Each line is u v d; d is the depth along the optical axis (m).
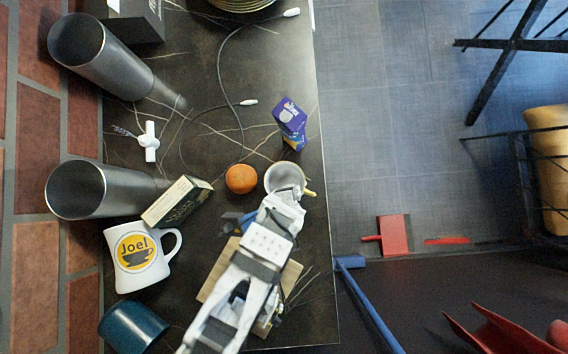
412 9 1.480
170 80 0.504
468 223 1.361
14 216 0.330
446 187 1.380
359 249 1.351
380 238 1.305
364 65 1.449
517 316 0.629
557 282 0.822
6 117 0.329
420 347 0.535
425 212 1.367
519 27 1.034
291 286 0.454
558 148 0.939
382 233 1.355
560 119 0.930
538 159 0.972
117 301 0.464
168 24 0.515
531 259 1.096
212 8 0.518
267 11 0.516
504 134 1.102
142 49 0.510
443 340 0.553
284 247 0.243
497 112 1.418
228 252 0.460
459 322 0.623
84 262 0.429
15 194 0.332
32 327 0.339
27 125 0.353
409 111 1.421
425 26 1.469
